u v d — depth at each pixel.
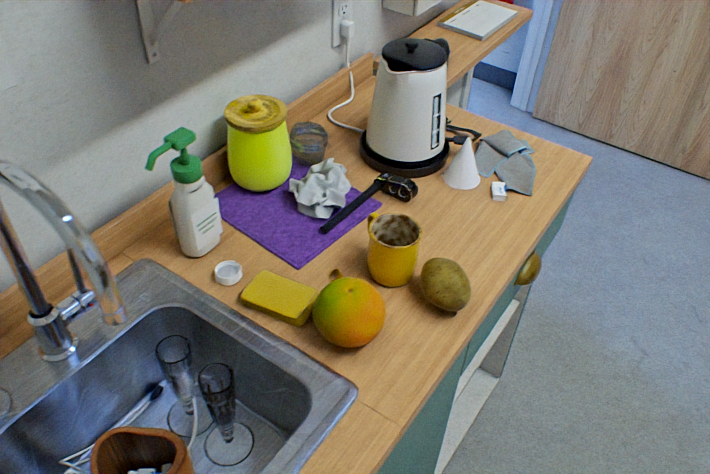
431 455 1.199
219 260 1.014
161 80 0.974
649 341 2.066
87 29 0.828
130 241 1.026
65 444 0.882
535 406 1.868
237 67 1.110
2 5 0.722
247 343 0.892
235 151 1.073
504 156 1.240
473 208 1.135
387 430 0.801
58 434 0.864
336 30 1.314
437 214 1.119
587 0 2.602
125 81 0.916
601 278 2.272
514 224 1.106
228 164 1.123
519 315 1.616
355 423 0.807
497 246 1.063
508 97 3.203
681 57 2.515
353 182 1.178
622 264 2.330
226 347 0.931
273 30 1.150
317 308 0.856
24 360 0.856
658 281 2.271
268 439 0.948
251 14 1.083
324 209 1.084
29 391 0.821
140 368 0.959
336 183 1.108
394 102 1.110
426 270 0.935
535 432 1.804
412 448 0.997
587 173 2.744
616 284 2.253
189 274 0.989
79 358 0.862
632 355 2.021
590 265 2.320
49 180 0.877
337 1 1.273
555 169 1.233
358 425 0.805
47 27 0.780
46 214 0.579
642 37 2.559
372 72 1.533
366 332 0.845
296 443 0.781
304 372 0.859
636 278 2.279
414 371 0.869
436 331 0.923
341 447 0.782
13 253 0.732
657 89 2.641
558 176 1.216
